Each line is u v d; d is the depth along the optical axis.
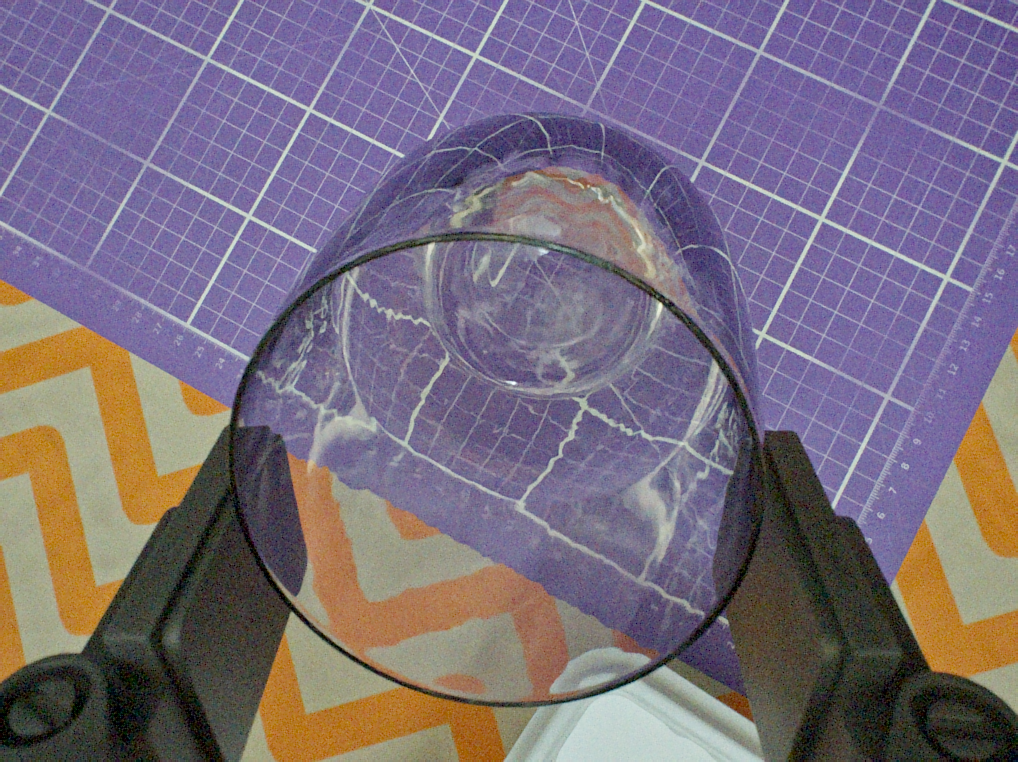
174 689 0.084
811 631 0.081
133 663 0.080
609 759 0.265
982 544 0.264
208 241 0.297
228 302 0.293
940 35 0.284
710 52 0.290
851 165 0.281
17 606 0.288
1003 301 0.271
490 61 0.296
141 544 0.287
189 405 0.292
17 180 0.306
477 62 0.296
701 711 0.196
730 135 0.285
